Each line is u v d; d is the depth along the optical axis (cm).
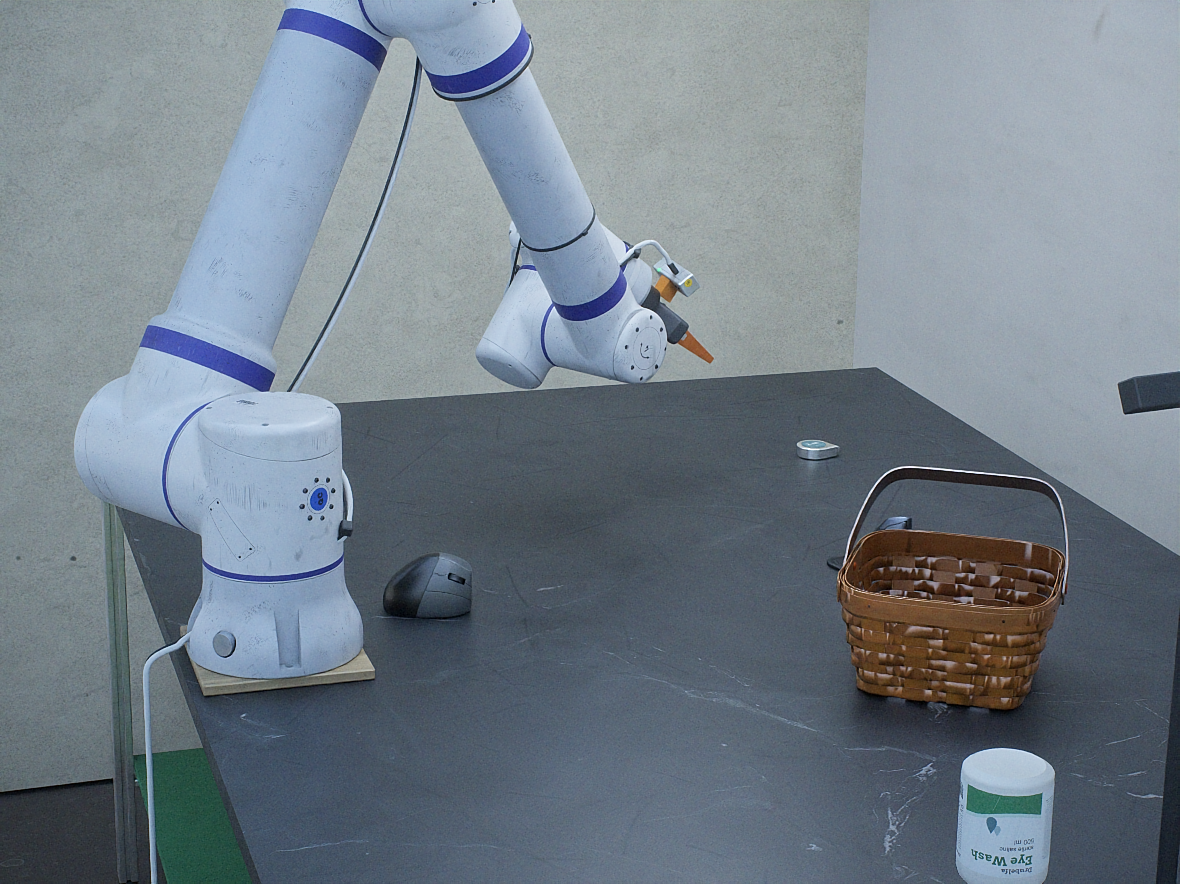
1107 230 362.9
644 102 426.4
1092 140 365.0
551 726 258.1
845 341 452.4
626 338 308.4
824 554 312.9
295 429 261.3
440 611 288.1
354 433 363.1
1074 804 241.3
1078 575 306.5
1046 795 211.9
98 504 415.0
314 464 263.5
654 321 311.8
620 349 308.5
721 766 248.8
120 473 275.2
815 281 446.9
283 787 242.5
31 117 393.4
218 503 264.2
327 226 414.3
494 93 283.3
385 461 349.6
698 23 425.6
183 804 367.1
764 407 380.0
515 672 272.6
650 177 430.7
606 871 225.7
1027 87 382.6
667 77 426.5
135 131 399.4
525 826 234.7
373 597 295.3
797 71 434.1
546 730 257.1
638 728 257.9
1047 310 382.2
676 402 382.1
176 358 274.7
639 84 425.2
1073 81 369.0
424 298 423.5
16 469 408.8
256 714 260.2
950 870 227.0
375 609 291.4
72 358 406.5
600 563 308.4
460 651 278.6
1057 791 244.2
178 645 271.8
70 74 393.5
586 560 309.4
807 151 439.1
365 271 418.7
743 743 254.5
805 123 437.4
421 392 428.2
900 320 433.2
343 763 248.3
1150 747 255.0
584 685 269.2
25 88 391.8
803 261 445.0
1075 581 304.3
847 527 323.6
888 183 433.5
